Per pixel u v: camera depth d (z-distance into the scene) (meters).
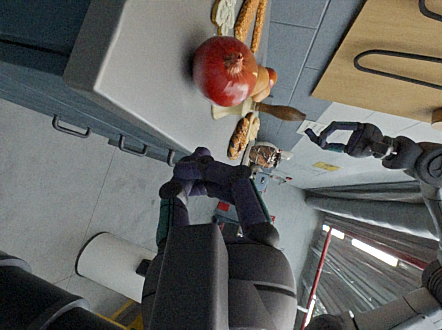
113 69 0.139
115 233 1.706
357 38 0.632
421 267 2.102
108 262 1.342
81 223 1.317
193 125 0.308
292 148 2.181
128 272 1.310
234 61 0.206
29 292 0.317
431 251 2.485
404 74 0.711
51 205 1.081
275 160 1.702
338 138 1.509
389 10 0.522
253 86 0.239
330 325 0.390
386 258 3.096
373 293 3.245
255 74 0.234
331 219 5.796
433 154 0.282
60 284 1.298
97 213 1.432
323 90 0.954
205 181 0.125
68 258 1.299
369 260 3.646
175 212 0.100
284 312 0.063
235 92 0.229
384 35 0.594
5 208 0.880
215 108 0.365
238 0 0.335
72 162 1.126
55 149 1.014
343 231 3.959
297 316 5.997
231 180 0.102
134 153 0.642
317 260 5.907
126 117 0.188
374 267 3.463
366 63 0.717
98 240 1.437
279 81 1.026
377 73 0.708
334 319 0.403
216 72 0.218
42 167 0.979
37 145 0.930
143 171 1.842
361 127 0.315
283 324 0.062
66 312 0.314
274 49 0.816
